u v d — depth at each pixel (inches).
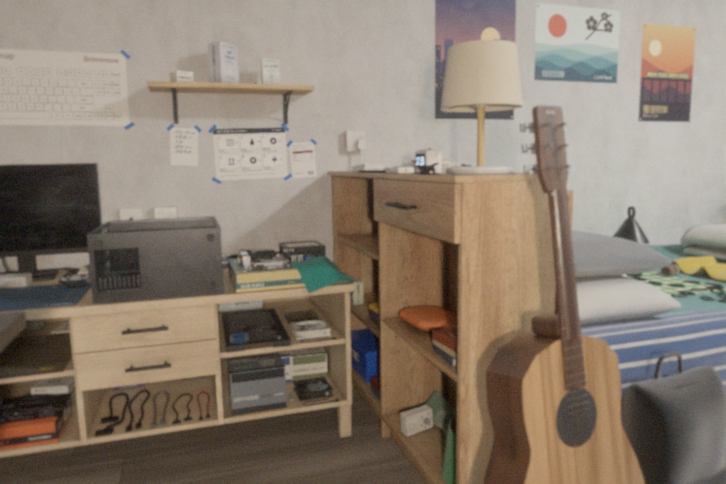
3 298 64.29
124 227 75.57
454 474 56.43
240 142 87.73
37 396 66.79
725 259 95.61
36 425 61.35
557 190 41.38
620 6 106.63
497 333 51.17
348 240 86.99
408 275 72.11
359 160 94.26
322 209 93.36
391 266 71.19
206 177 86.83
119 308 61.30
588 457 42.48
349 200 93.36
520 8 100.00
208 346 65.43
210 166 86.80
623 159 111.55
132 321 62.39
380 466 67.01
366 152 94.47
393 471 65.87
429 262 72.81
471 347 50.49
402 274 71.82
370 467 66.82
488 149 101.68
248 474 65.68
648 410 48.94
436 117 97.59
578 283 63.33
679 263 89.47
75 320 60.51
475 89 48.96
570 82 105.31
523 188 50.02
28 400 66.20
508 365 41.84
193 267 63.93
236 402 68.37
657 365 51.59
